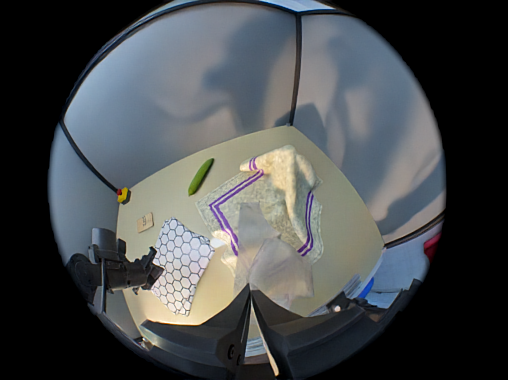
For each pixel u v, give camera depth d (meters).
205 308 0.196
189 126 0.417
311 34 0.128
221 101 0.390
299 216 0.274
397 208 0.154
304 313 0.166
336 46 0.104
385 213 0.213
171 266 0.253
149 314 0.130
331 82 0.247
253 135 0.574
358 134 0.264
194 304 0.200
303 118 0.507
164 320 0.135
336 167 0.430
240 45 0.211
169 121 0.354
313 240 0.272
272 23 0.125
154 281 0.161
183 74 0.238
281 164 0.262
